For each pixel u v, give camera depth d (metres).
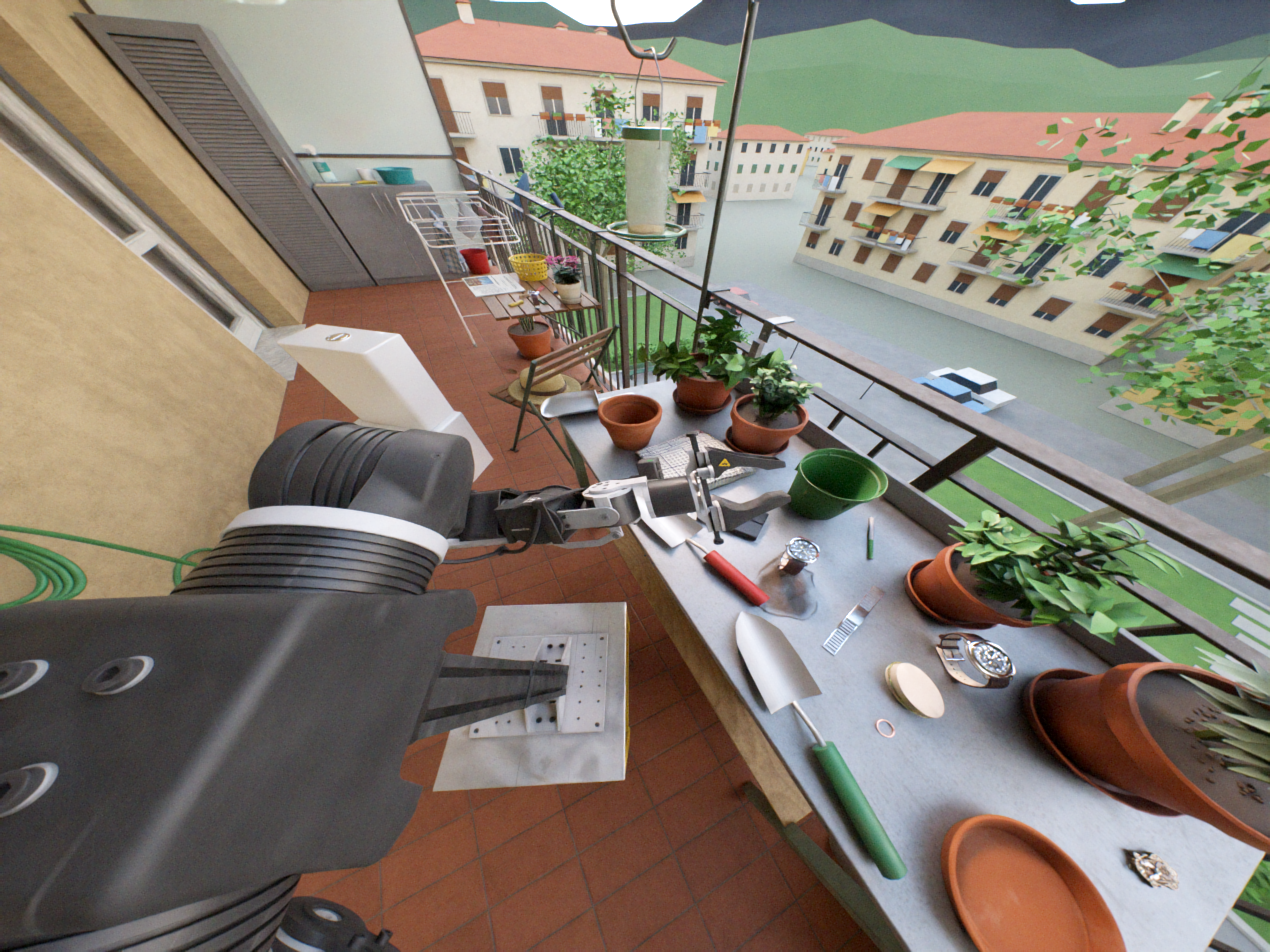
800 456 0.719
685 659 0.864
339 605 0.137
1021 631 0.478
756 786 0.874
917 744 0.386
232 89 2.223
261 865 0.107
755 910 0.768
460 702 0.278
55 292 1.138
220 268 2.318
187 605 0.124
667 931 0.744
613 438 0.685
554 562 1.352
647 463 0.439
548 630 0.771
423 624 0.190
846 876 0.490
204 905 0.102
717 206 0.700
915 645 0.461
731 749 0.964
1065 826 0.344
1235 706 0.293
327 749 0.130
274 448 0.191
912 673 0.415
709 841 0.839
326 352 1.032
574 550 1.392
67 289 1.179
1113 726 0.321
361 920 0.242
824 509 0.552
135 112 2.018
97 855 0.082
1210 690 0.303
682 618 0.935
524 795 0.886
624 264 1.252
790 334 0.705
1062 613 0.339
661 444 0.723
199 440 1.383
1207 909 0.309
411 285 3.447
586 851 0.821
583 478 1.102
